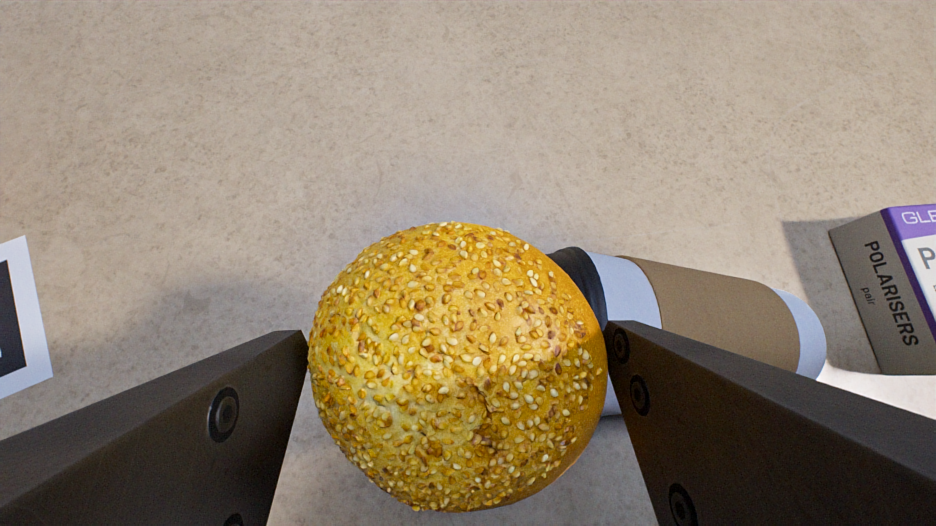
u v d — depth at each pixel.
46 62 0.220
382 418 0.079
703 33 0.245
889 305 0.182
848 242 0.198
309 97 0.220
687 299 0.134
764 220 0.209
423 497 0.086
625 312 0.127
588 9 0.246
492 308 0.078
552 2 0.247
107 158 0.204
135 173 0.203
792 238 0.207
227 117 0.214
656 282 0.135
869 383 0.187
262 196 0.202
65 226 0.193
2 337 0.177
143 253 0.191
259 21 0.234
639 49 0.239
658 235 0.204
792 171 0.218
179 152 0.207
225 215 0.198
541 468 0.085
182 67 0.222
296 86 0.222
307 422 0.172
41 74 0.217
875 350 0.190
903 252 0.175
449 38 0.236
